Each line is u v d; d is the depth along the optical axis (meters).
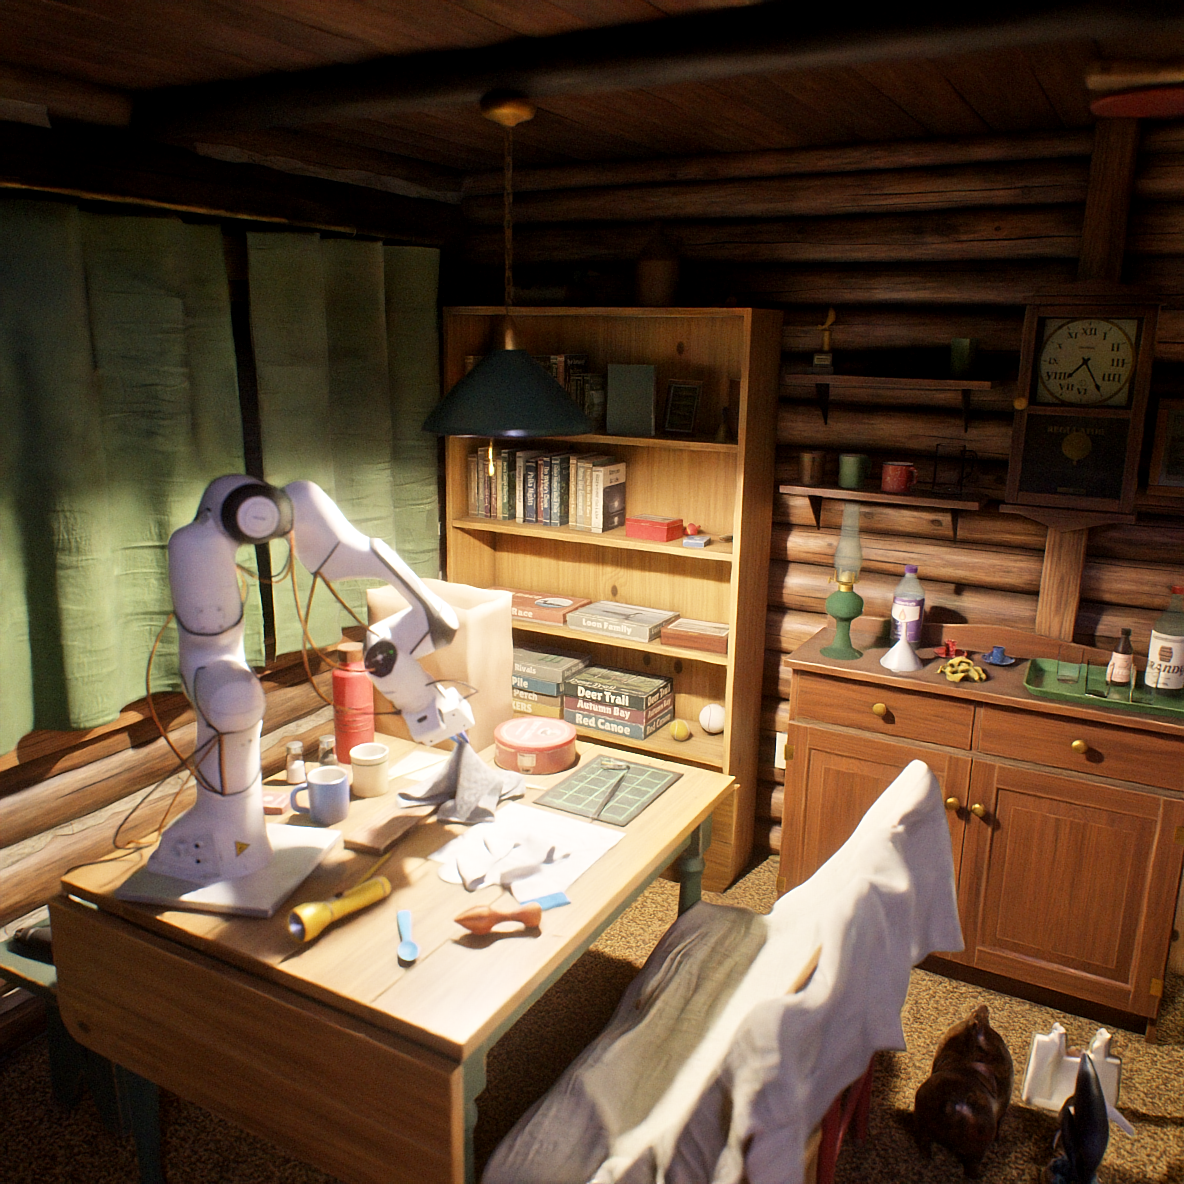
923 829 1.983
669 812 2.179
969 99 2.378
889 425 3.035
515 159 3.326
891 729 2.783
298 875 1.869
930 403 2.986
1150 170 2.606
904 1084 2.465
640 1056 1.873
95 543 2.293
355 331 2.989
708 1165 1.336
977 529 2.977
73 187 2.184
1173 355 2.663
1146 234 2.637
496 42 1.968
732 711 3.148
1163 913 2.525
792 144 2.981
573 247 3.417
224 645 1.835
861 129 2.744
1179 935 2.890
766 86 2.286
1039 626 2.882
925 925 1.994
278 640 2.899
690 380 3.277
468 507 3.579
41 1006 2.541
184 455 2.465
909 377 2.871
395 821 2.076
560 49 1.908
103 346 2.351
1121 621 2.845
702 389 3.130
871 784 2.825
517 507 3.466
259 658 2.782
